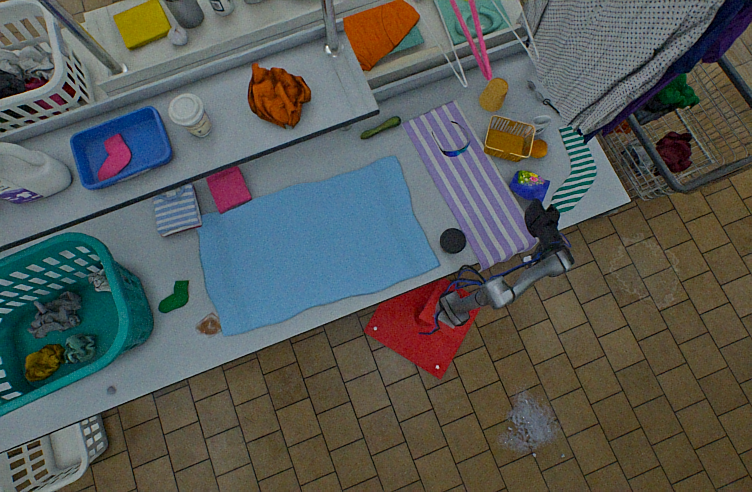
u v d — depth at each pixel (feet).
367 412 7.216
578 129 4.610
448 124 5.188
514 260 7.804
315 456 7.059
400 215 4.920
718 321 7.546
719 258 7.804
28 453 6.701
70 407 4.465
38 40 4.948
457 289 5.042
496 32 5.230
